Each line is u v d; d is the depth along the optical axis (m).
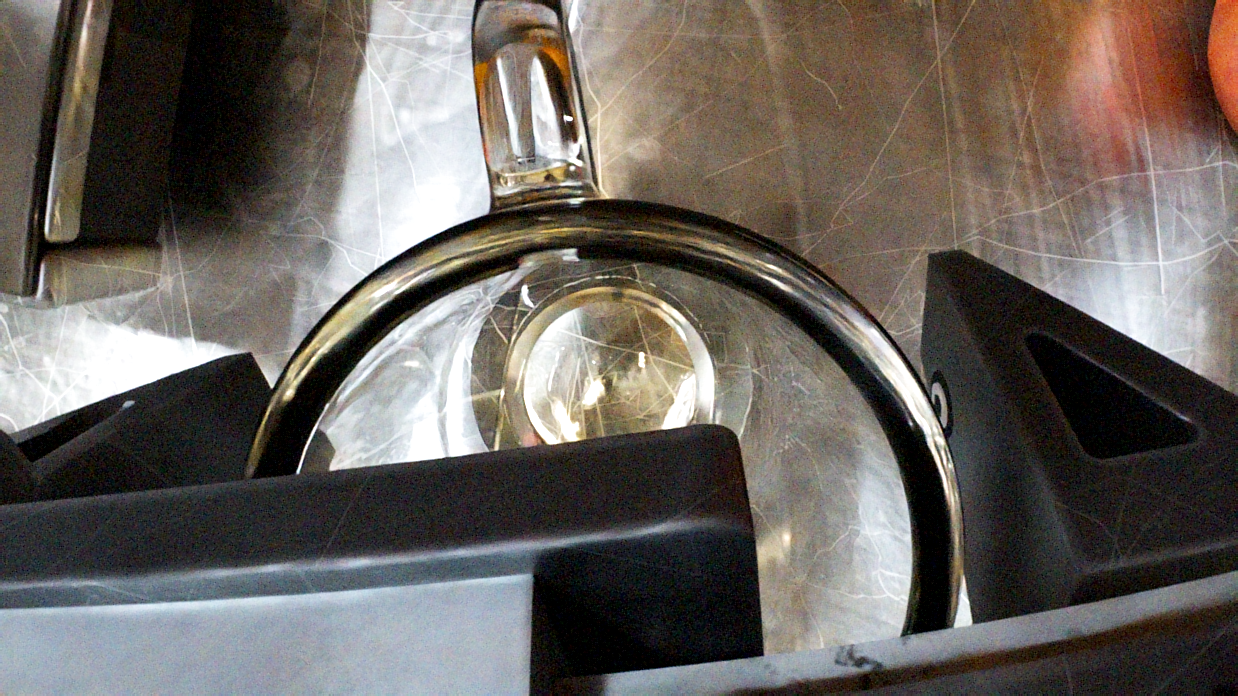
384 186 0.211
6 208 0.140
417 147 0.210
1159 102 0.207
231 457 0.098
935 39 0.206
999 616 0.088
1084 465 0.073
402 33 0.206
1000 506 0.085
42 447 0.082
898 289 0.215
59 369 0.218
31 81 0.137
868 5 0.205
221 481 0.095
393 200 0.212
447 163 0.210
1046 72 0.207
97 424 0.088
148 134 0.182
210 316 0.216
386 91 0.208
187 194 0.211
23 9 0.135
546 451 0.051
